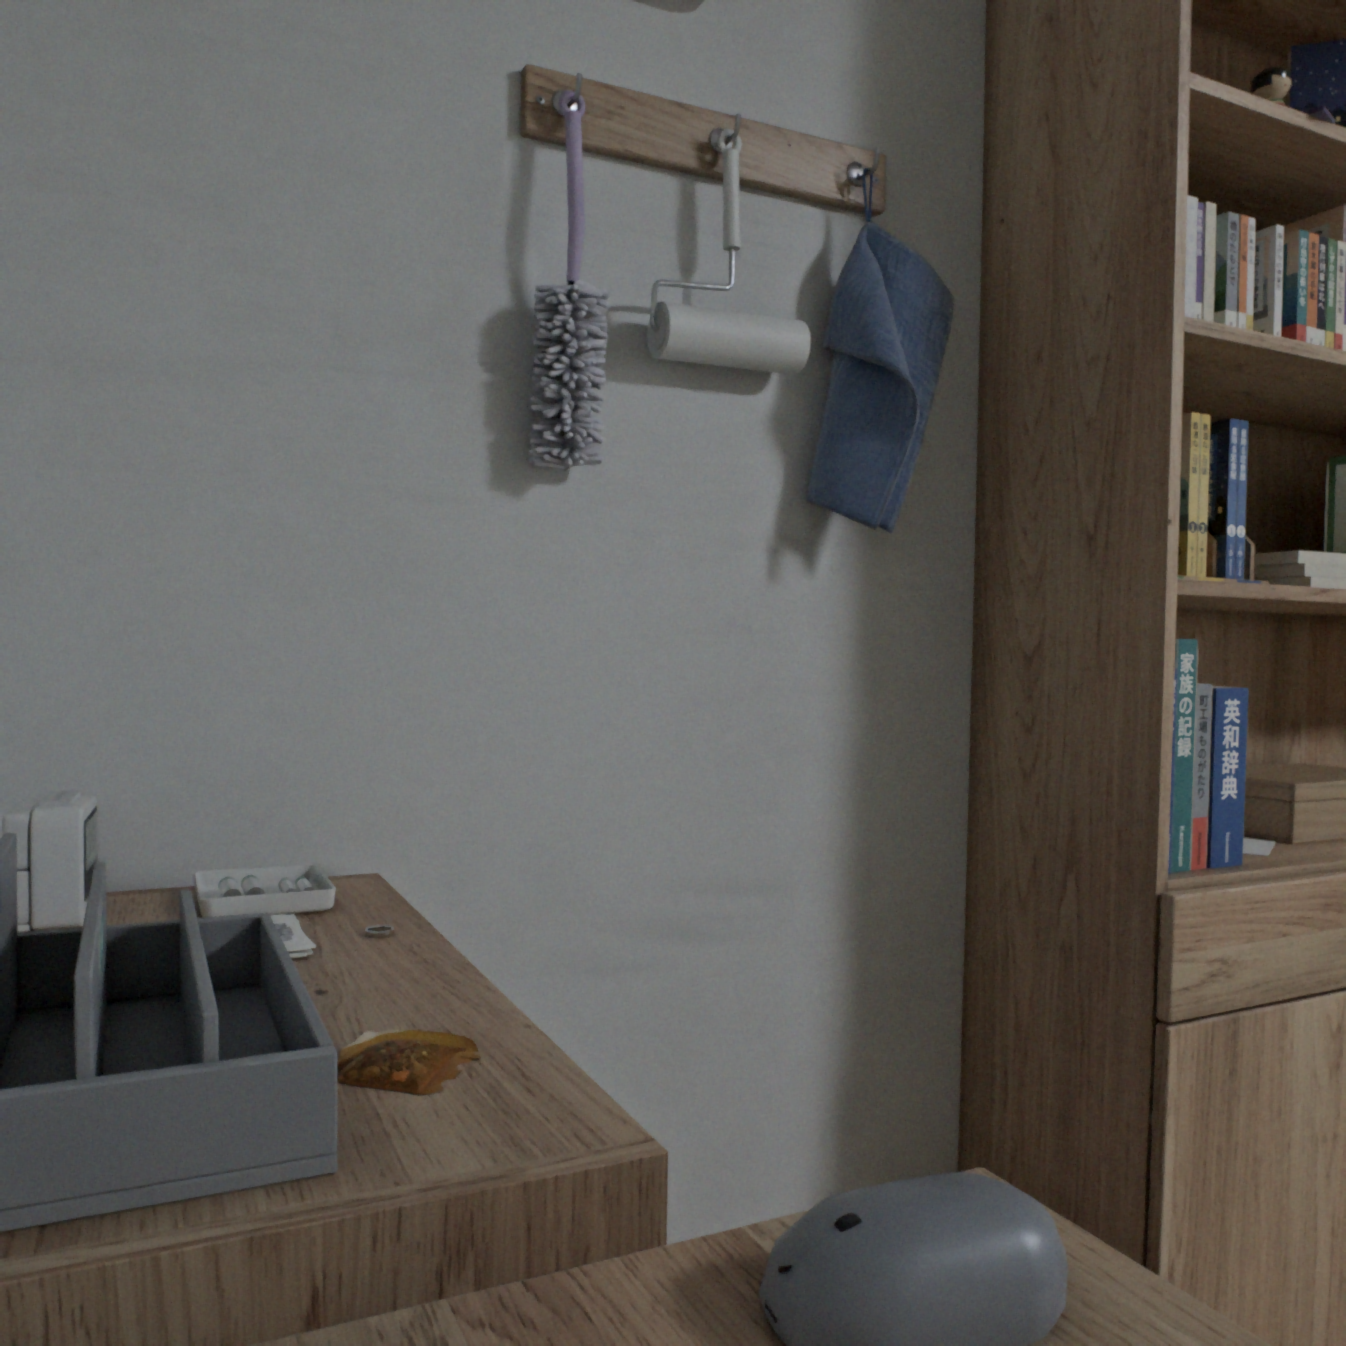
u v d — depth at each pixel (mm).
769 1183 1244
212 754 973
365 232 1012
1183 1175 1102
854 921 1281
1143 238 1108
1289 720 1589
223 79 954
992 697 1307
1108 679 1151
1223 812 1174
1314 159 1243
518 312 1078
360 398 1016
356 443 1016
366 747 1031
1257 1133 1150
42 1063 530
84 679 927
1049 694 1225
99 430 924
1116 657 1141
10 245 890
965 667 1337
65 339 910
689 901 1186
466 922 1079
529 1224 443
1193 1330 346
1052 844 1221
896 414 1166
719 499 1182
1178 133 1070
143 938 629
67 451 914
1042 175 1231
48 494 910
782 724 1228
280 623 993
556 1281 370
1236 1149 1136
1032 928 1248
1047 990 1228
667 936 1176
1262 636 1556
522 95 1064
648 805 1160
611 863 1144
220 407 964
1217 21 1449
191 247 949
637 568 1144
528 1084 538
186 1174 419
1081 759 1184
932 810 1324
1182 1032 1093
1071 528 1196
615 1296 362
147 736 949
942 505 1312
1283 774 1426
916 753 1310
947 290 1223
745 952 1218
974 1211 350
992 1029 1307
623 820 1148
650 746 1158
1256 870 1162
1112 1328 347
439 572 1054
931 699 1317
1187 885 1116
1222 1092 1123
